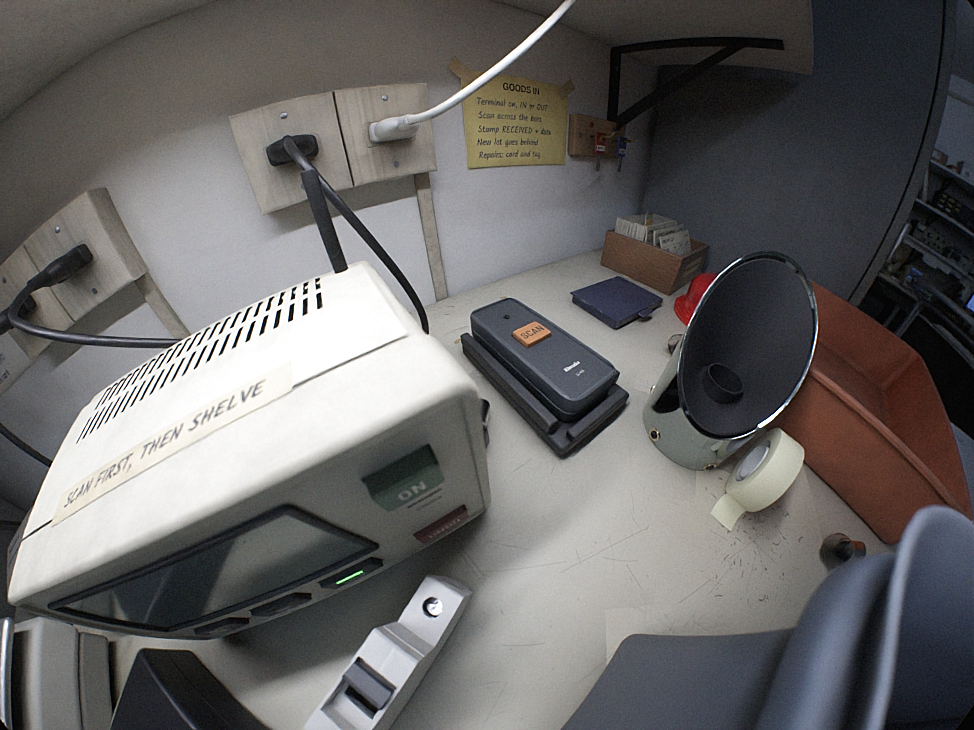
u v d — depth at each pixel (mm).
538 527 133
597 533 126
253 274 197
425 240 280
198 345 81
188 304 167
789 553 84
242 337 81
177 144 98
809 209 195
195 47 61
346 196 210
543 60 208
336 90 147
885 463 58
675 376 139
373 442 52
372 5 109
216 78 88
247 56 91
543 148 286
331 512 60
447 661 82
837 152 124
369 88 144
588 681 69
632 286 309
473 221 303
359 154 174
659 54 208
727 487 123
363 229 127
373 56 142
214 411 53
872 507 63
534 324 207
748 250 307
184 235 139
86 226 64
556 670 76
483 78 109
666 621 83
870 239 131
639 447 163
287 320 86
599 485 147
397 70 160
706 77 215
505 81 209
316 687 64
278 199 158
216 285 178
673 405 140
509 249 360
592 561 115
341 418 51
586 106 274
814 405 108
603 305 276
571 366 174
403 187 235
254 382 61
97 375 119
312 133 144
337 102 139
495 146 255
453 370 62
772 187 229
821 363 188
